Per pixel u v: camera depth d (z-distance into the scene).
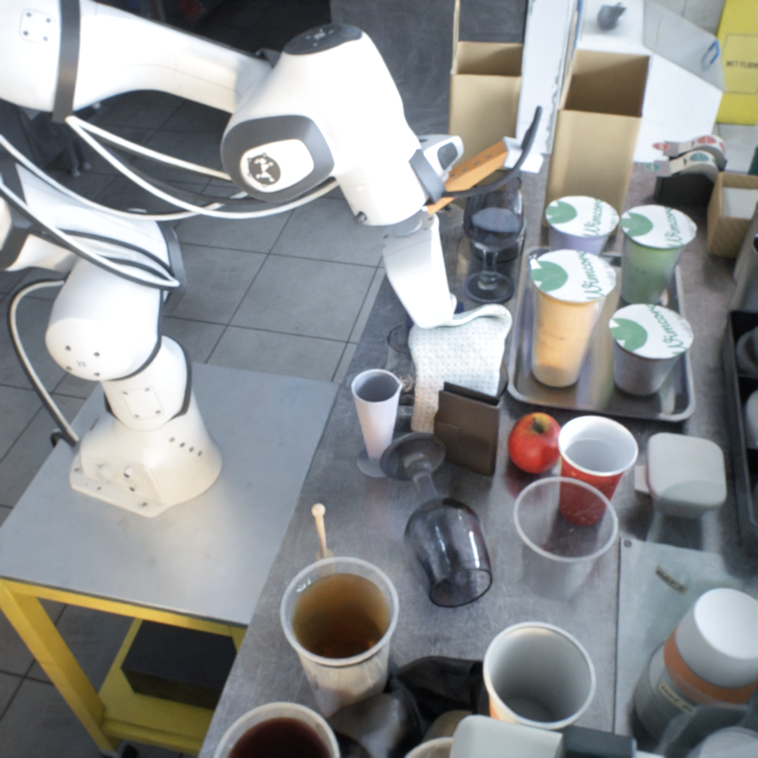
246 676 0.765
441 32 2.427
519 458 0.906
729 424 0.980
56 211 0.876
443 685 0.708
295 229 2.922
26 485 2.094
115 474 1.123
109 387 0.997
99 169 3.279
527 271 1.189
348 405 1.021
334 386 1.303
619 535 0.869
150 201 3.090
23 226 0.839
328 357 2.419
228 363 2.412
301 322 2.541
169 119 3.586
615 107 1.365
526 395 1.020
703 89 2.394
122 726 1.427
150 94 3.778
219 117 3.586
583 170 1.214
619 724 0.717
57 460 1.205
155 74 0.803
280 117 0.718
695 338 1.095
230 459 1.197
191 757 1.585
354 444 0.974
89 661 1.737
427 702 0.716
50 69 0.700
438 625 0.798
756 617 0.620
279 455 1.200
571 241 1.082
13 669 1.728
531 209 1.338
